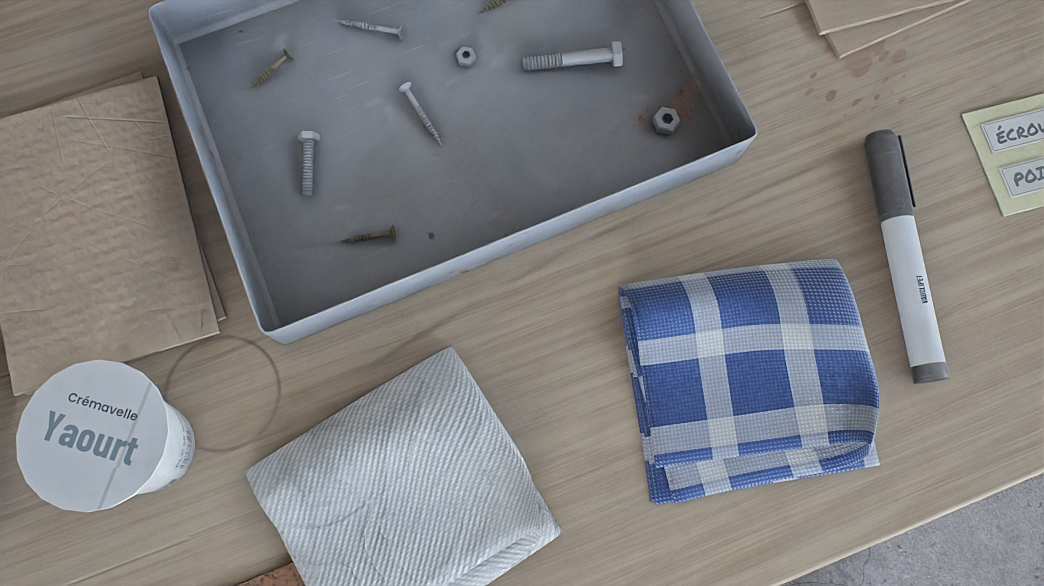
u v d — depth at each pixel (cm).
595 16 50.9
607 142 49.0
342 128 48.8
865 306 47.4
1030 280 48.0
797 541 44.3
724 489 44.4
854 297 47.5
